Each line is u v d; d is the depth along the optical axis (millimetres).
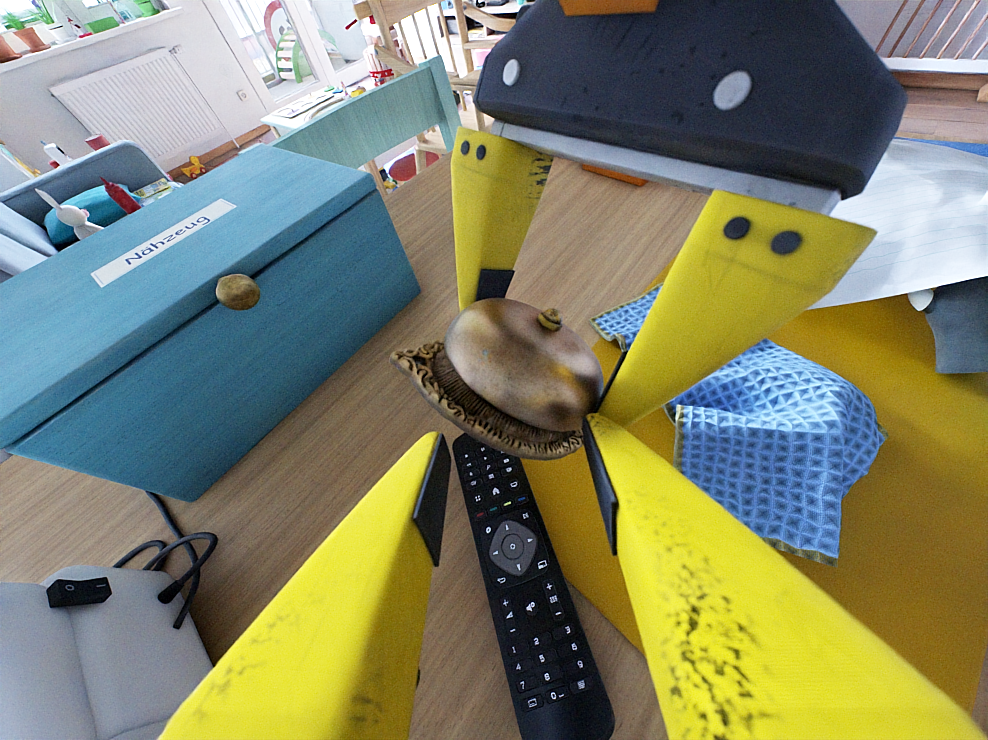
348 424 328
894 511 221
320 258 302
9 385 213
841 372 279
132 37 2477
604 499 77
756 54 60
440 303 406
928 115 1723
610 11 70
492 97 103
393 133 647
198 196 339
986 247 233
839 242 60
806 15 56
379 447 309
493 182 117
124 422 241
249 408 309
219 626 247
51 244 1368
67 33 2239
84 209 1328
